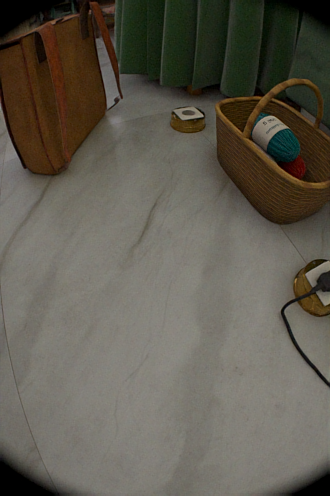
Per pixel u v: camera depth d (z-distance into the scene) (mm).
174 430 325
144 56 769
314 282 412
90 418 330
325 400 336
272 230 521
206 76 743
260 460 291
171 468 289
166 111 775
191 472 285
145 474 282
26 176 613
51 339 396
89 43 517
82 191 576
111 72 1014
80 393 351
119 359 384
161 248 495
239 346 397
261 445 306
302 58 490
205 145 671
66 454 291
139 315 425
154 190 576
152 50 716
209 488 268
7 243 498
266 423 326
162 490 267
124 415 336
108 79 960
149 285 455
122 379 367
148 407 344
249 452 300
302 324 414
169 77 744
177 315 426
